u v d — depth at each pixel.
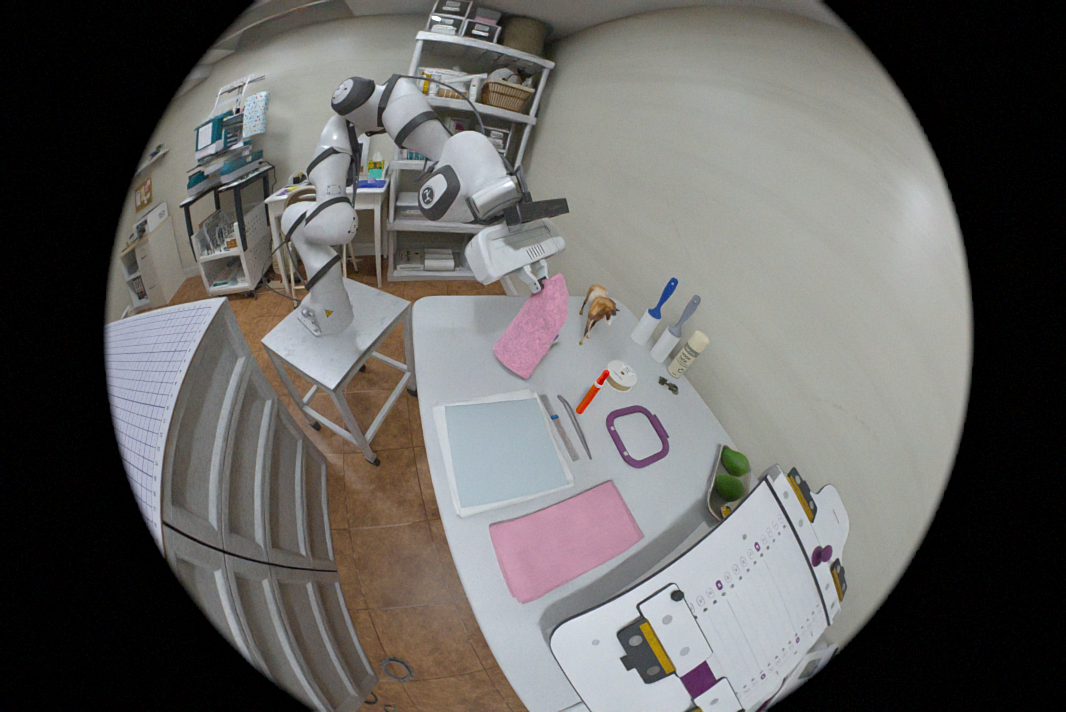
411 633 0.438
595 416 0.531
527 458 0.410
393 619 0.458
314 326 0.637
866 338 0.266
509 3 0.695
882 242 0.192
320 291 0.569
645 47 0.630
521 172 0.340
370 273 1.823
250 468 0.308
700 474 0.474
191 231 0.548
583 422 0.511
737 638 0.109
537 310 0.453
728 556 0.212
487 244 0.357
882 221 0.176
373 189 1.256
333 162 0.420
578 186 1.208
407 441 1.034
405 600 0.538
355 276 1.742
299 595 0.239
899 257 0.151
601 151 1.023
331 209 0.453
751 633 0.106
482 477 0.364
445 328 0.595
